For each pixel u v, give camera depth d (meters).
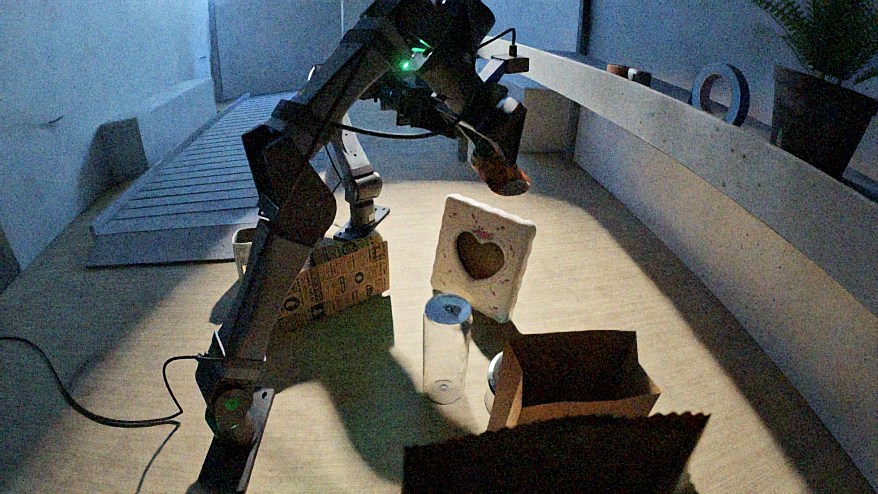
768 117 0.609
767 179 0.268
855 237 0.184
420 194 1.228
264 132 0.422
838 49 0.269
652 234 1.052
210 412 0.468
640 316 0.765
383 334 0.730
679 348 0.680
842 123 0.287
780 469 0.423
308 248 0.452
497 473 0.160
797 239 0.240
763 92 0.610
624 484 0.164
